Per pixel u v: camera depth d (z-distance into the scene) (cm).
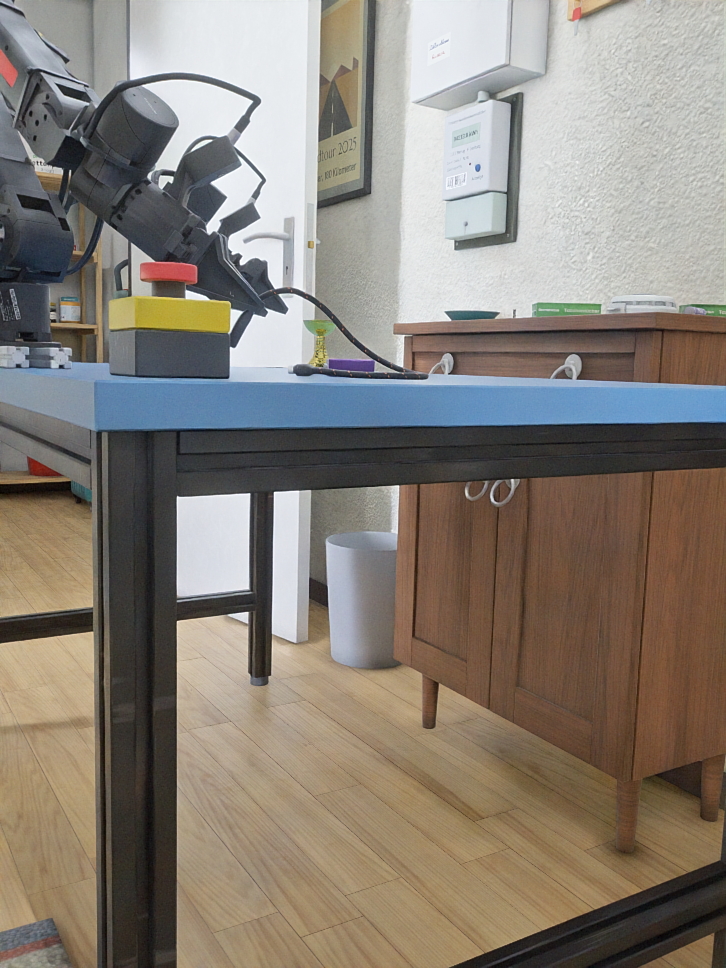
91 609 184.4
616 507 128.8
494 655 154.2
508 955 79.1
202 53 247.8
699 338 126.5
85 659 218.8
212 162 80.5
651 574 127.5
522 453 70.2
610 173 169.3
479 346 154.1
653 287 161.7
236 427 55.5
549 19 181.4
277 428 57.0
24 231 86.8
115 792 55.4
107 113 77.3
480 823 145.4
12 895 122.6
